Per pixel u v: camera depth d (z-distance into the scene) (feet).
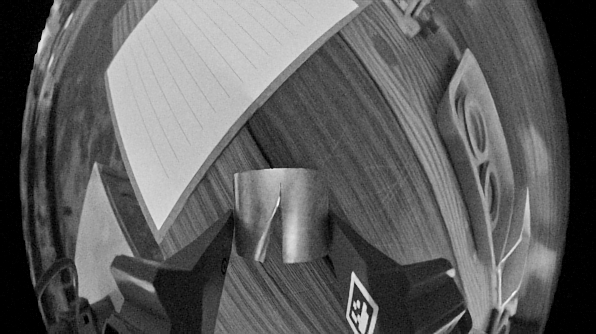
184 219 0.461
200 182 0.476
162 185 0.447
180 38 0.499
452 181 0.554
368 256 0.266
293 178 0.349
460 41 4.420
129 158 0.441
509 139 0.609
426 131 0.560
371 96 0.549
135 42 0.484
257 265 0.468
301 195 0.349
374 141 0.533
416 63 0.593
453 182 0.554
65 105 2.634
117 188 0.814
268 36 0.522
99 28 3.155
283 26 0.531
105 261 0.600
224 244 0.337
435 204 0.535
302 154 0.509
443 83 0.604
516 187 0.617
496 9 0.317
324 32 0.544
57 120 2.460
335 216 0.386
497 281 0.453
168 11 0.510
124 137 0.445
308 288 0.472
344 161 0.517
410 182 0.531
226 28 0.515
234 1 0.531
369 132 0.534
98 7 3.256
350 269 0.299
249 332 0.443
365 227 0.503
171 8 0.512
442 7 4.555
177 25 0.505
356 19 0.584
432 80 0.595
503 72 0.485
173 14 0.509
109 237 0.624
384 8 0.611
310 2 0.554
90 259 0.573
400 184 0.527
